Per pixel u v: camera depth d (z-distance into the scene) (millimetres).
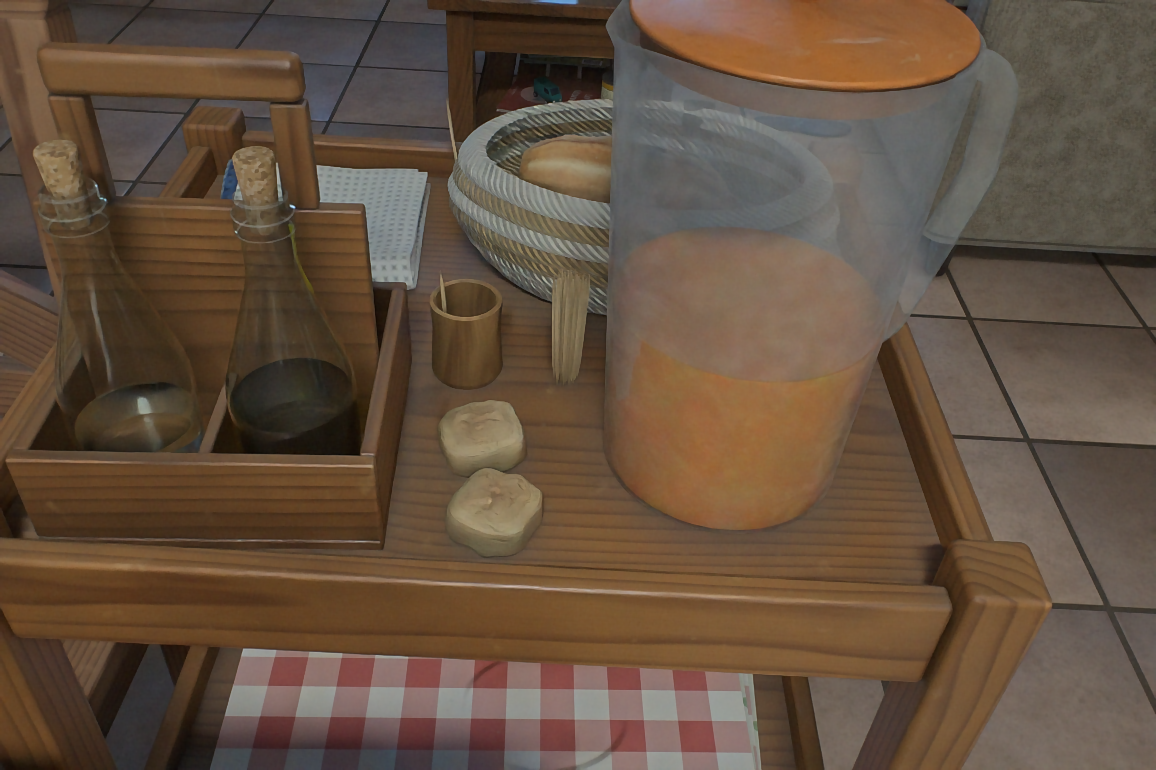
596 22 1891
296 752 666
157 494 412
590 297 564
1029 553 409
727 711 707
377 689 706
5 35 589
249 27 2822
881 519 468
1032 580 397
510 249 554
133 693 1191
